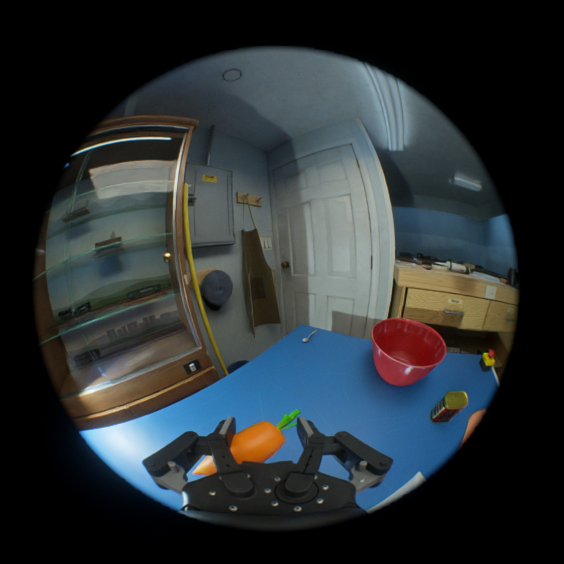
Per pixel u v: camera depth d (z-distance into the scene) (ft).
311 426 0.279
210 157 2.142
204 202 2.141
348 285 3.091
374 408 0.748
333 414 0.835
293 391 1.180
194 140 1.652
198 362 1.527
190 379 1.378
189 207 1.947
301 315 4.255
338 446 0.168
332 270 3.292
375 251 2.442
